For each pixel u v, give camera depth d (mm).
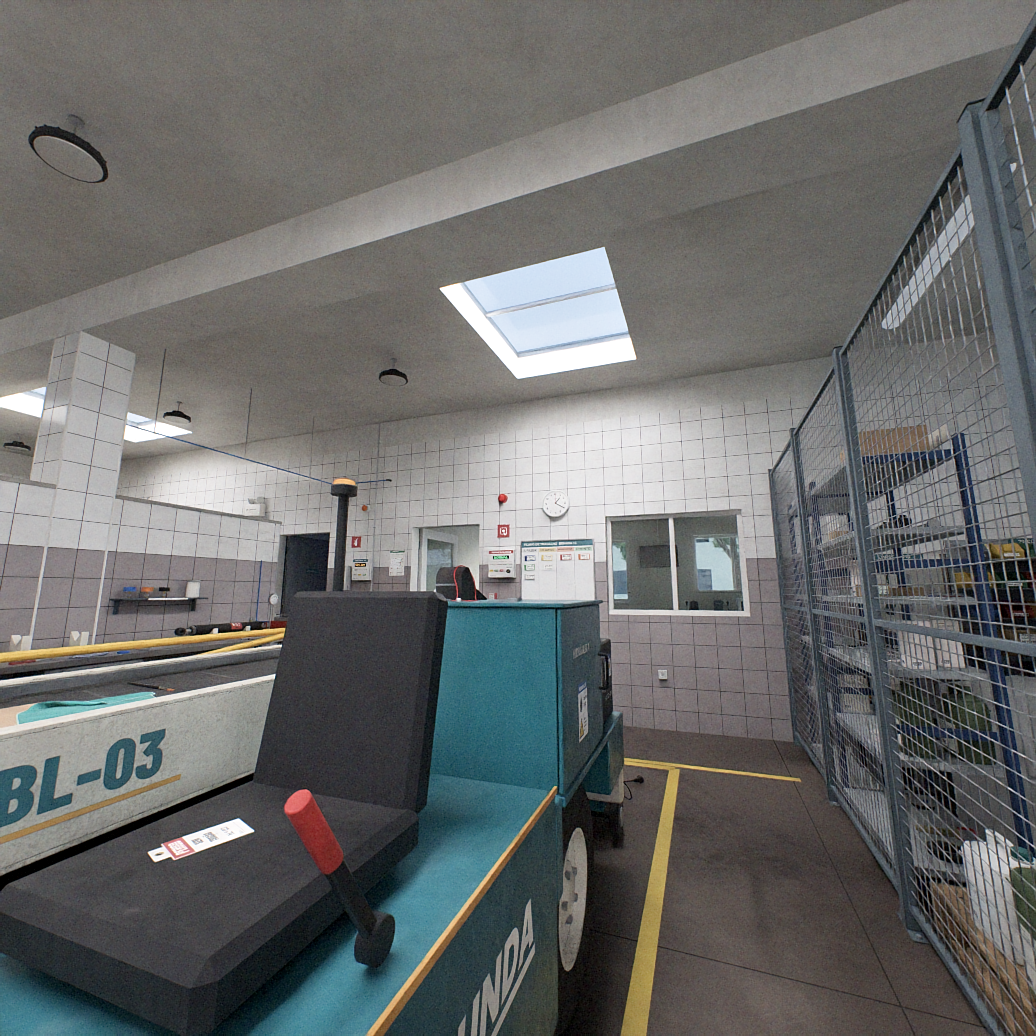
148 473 7752
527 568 5201
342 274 2839
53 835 1026
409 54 1969
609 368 4741
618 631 4782
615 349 4633
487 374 4866
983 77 1759
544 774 1403
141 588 3716
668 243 3039
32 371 4082
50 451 3346
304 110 2197
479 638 1543
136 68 2021
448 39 1916
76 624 3318
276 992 657
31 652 1689
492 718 1485
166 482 7561
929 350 4234
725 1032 1414
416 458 5967
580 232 2510
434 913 817
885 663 1964
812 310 3768
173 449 7410
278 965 640
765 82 1941
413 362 4609
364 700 1068
